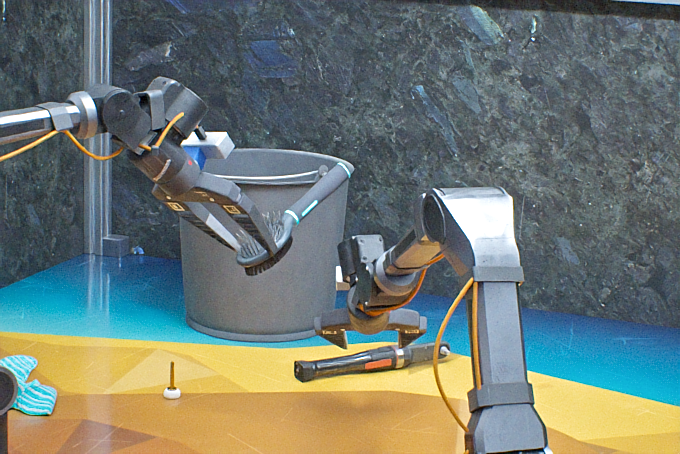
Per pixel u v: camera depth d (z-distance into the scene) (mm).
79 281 2665
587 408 2110
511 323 1518
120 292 2605
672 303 2514
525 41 2513
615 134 2490
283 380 2180
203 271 2349
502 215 1560
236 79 2718
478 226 1542
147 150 1781
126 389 2114
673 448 1968
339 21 2624
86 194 2835
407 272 1776
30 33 2594
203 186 1829
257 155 2546
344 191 2380
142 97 1799
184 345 2324
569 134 2518
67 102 1734
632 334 2474
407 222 2655
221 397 2097
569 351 2370
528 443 1505
